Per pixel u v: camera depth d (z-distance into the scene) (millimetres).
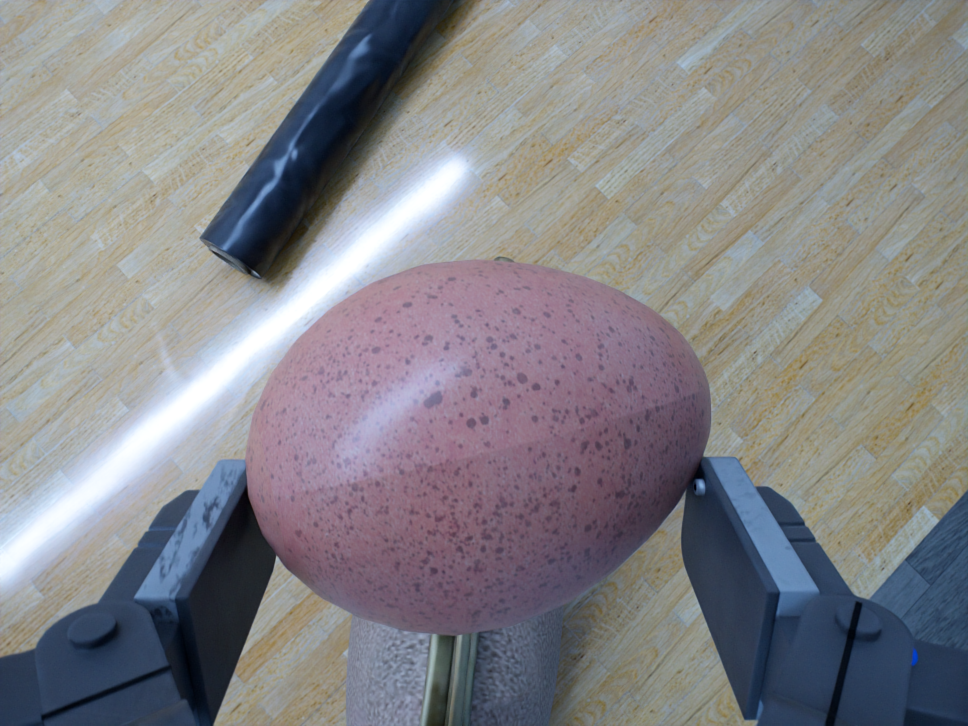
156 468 419
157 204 447
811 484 428
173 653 94
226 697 398
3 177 447
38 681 81
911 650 86
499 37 474
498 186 456
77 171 449
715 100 470
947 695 86
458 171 457
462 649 229
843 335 445
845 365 442
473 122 463
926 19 485
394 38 433
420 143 459
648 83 471
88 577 407
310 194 425
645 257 450
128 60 463
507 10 478
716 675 408
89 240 442
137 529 413
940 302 450
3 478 415
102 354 430
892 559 422
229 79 463
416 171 456
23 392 424
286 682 401
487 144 460
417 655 270
